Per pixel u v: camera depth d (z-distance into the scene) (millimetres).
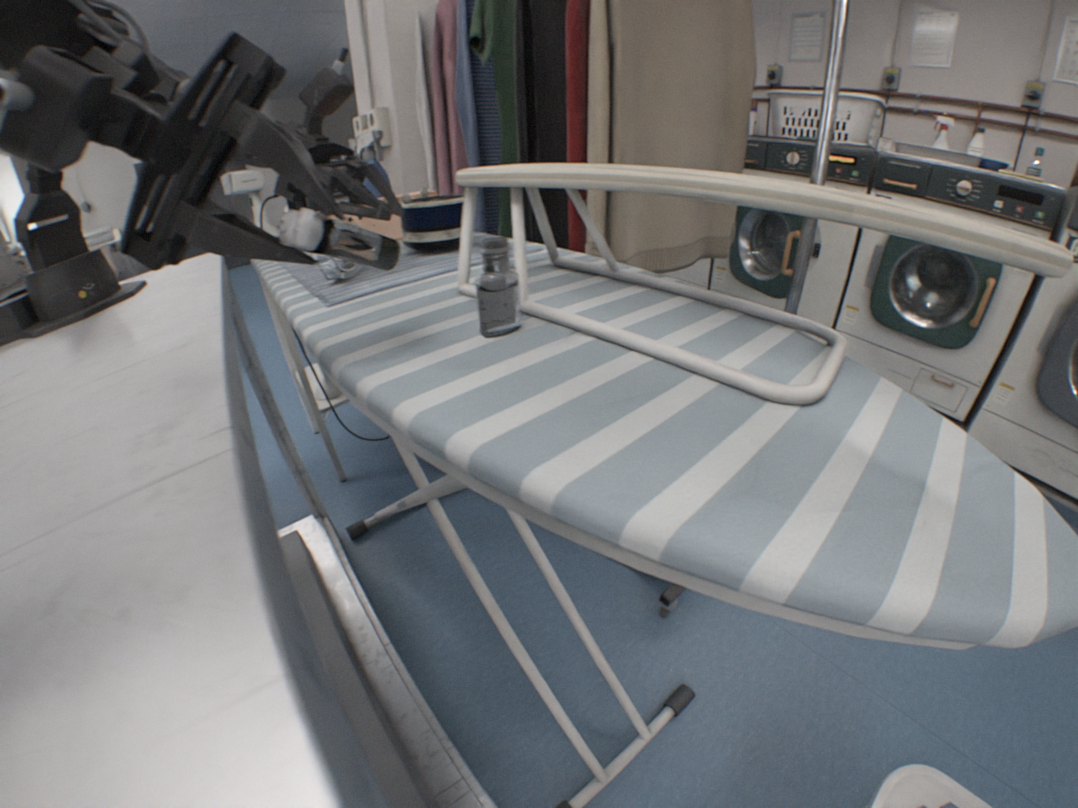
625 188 264
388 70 970
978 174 1020
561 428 221
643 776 710
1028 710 627
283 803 62
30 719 63
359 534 1269
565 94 689
